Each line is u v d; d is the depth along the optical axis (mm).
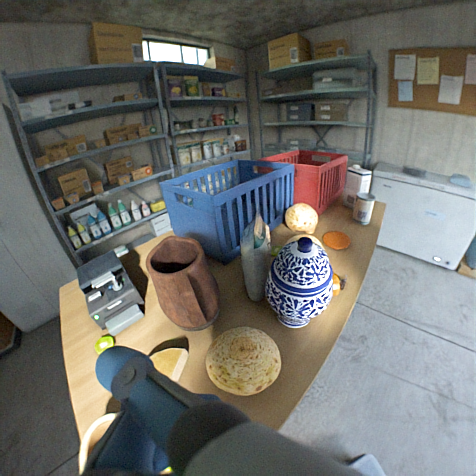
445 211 1139
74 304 408
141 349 312
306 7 1215
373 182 1551
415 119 1414
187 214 557
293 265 269
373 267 1527
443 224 1182
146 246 661
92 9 830
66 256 1226
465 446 311
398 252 1640
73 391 213
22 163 839
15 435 410
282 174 627
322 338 312
